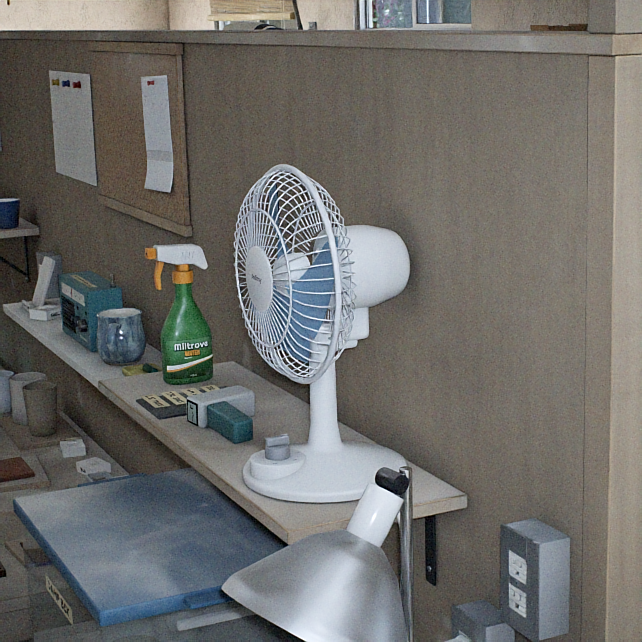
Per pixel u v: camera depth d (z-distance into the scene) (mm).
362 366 1896
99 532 2059
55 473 3021
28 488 2924
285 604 1322
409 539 1448
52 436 3247
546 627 1491
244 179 2202
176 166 2455
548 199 1442
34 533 2092
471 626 1608
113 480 2302
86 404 3286
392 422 1834
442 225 1650
